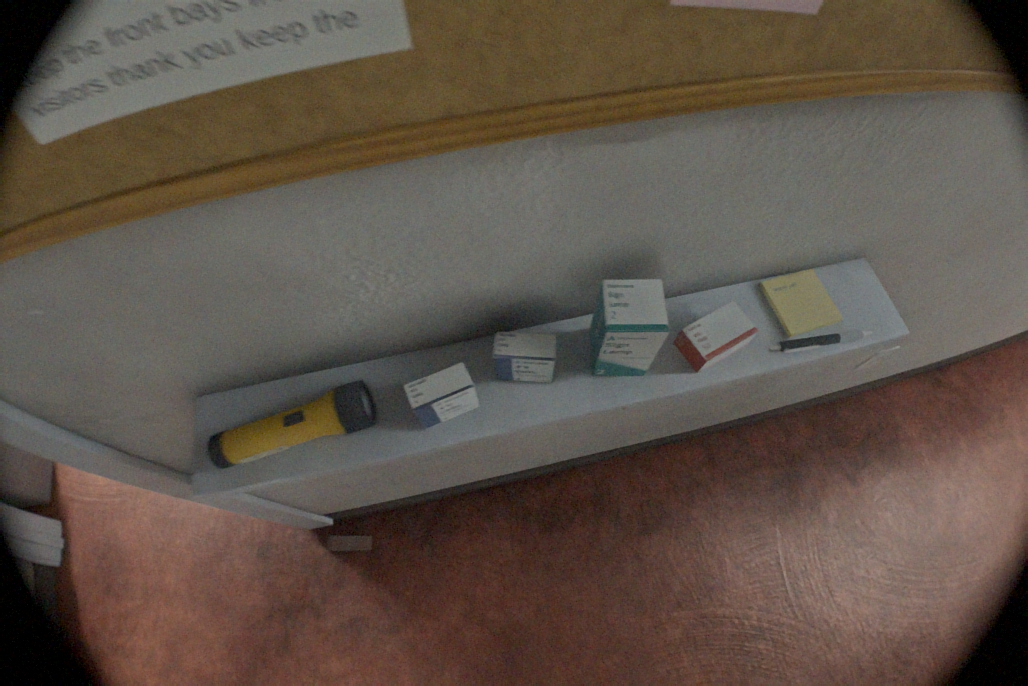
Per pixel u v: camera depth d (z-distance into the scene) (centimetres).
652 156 36.1
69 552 132.2
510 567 132.6
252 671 119.7
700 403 111.7
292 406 52.6
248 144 26.1
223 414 52.2
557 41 25.1
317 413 47.7
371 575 131.9
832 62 29.7
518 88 27.2
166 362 45.7
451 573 132.0
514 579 131.2
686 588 129.0
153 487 74.3
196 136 24.7
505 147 32.3
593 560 133.0
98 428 54.8
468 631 125.2
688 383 53.1
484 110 28.0
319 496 109.9
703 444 147.3
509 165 33.8
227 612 126.6
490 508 139.9
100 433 56.2
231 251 34.7
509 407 52.2
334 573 132.0
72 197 25.4
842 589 126.7
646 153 35.7
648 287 45.9
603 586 129.9
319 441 50.8
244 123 24.9
